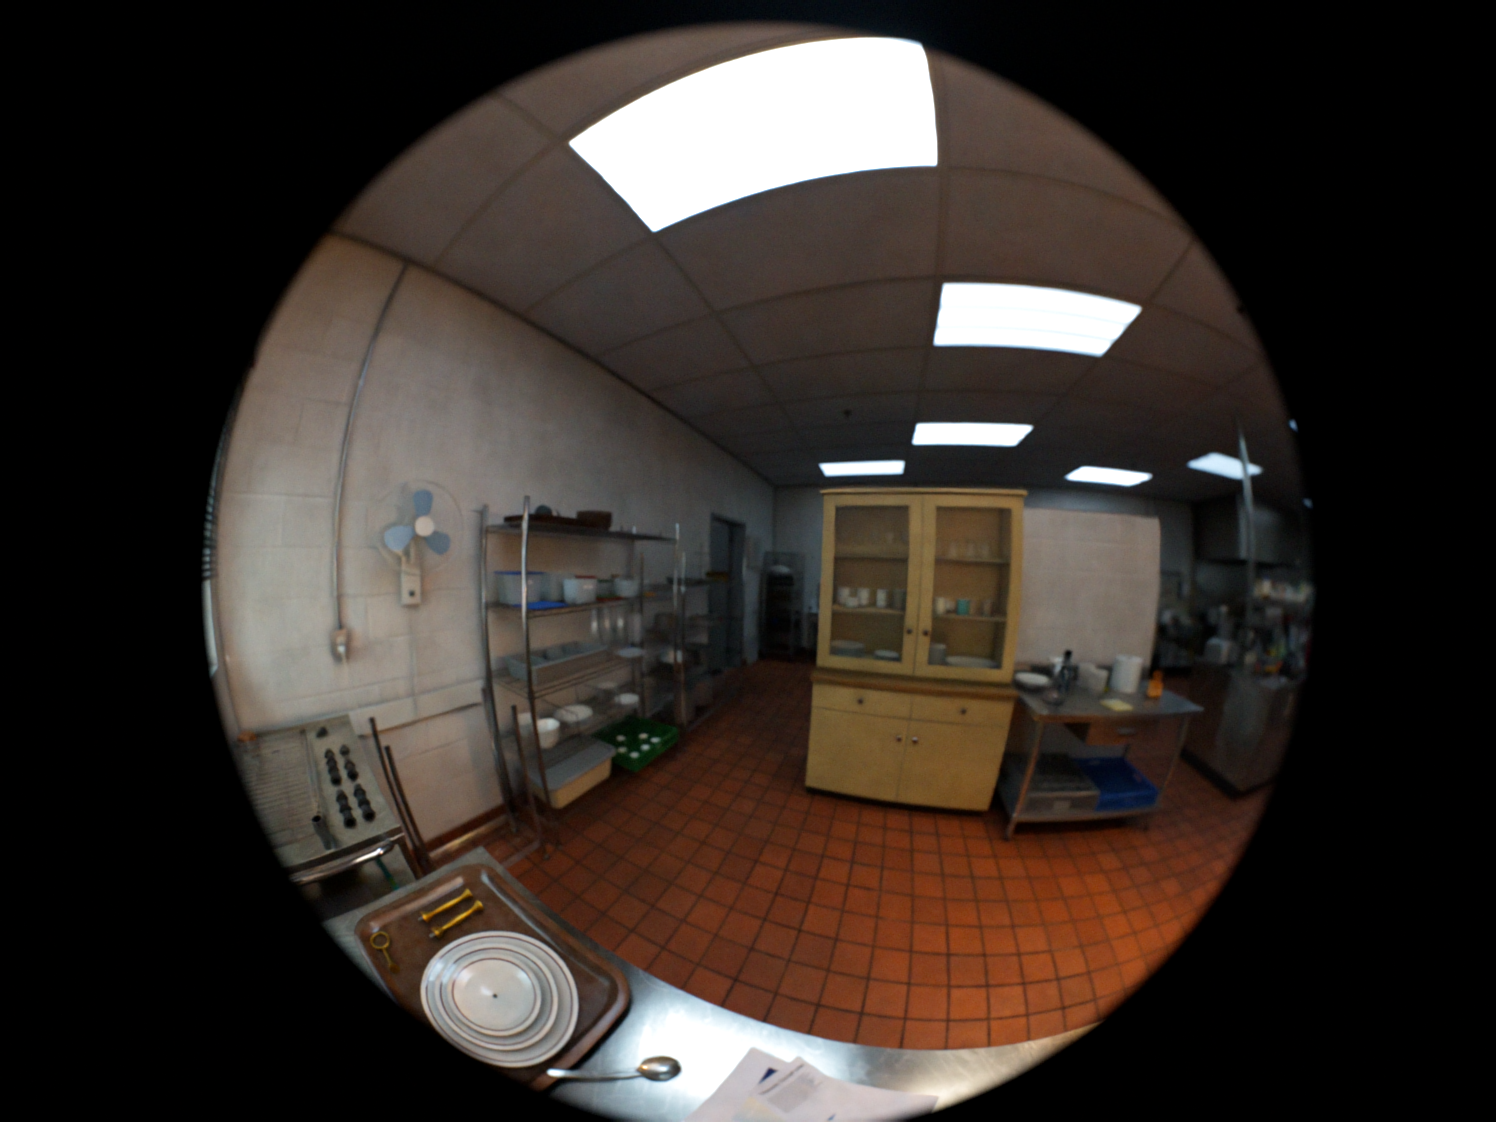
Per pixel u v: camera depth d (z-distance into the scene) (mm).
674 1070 158
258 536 422
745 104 450
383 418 887
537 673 1392
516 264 1020
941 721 1666
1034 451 3067
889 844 1517
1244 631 1019
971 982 629
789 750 2594
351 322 589
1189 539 3180
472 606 1413
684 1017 253
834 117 482
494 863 467
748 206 906
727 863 1417
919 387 2256
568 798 1512
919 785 1706
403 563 1049
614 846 1442
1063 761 1642
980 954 746
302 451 566
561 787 1435
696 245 1111
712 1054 194
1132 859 860
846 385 2364
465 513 1351
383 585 985
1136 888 673
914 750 1720
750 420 3132
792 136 577
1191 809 899
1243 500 1966
